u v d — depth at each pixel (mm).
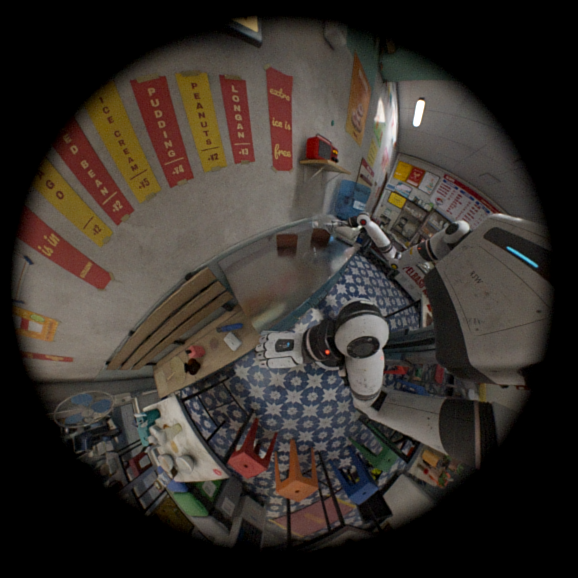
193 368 400
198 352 490
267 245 596
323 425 375
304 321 1155
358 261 1724
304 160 256
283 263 507
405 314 1003
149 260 180
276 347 167
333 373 773
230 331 687
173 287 329
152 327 254
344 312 105
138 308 186
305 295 406
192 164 99
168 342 392
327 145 169
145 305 220
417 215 868
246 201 338
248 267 499
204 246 356
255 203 371
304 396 646
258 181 290
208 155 105
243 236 468
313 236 612
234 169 197
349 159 328
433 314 69
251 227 460
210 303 546
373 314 74
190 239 286
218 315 748
